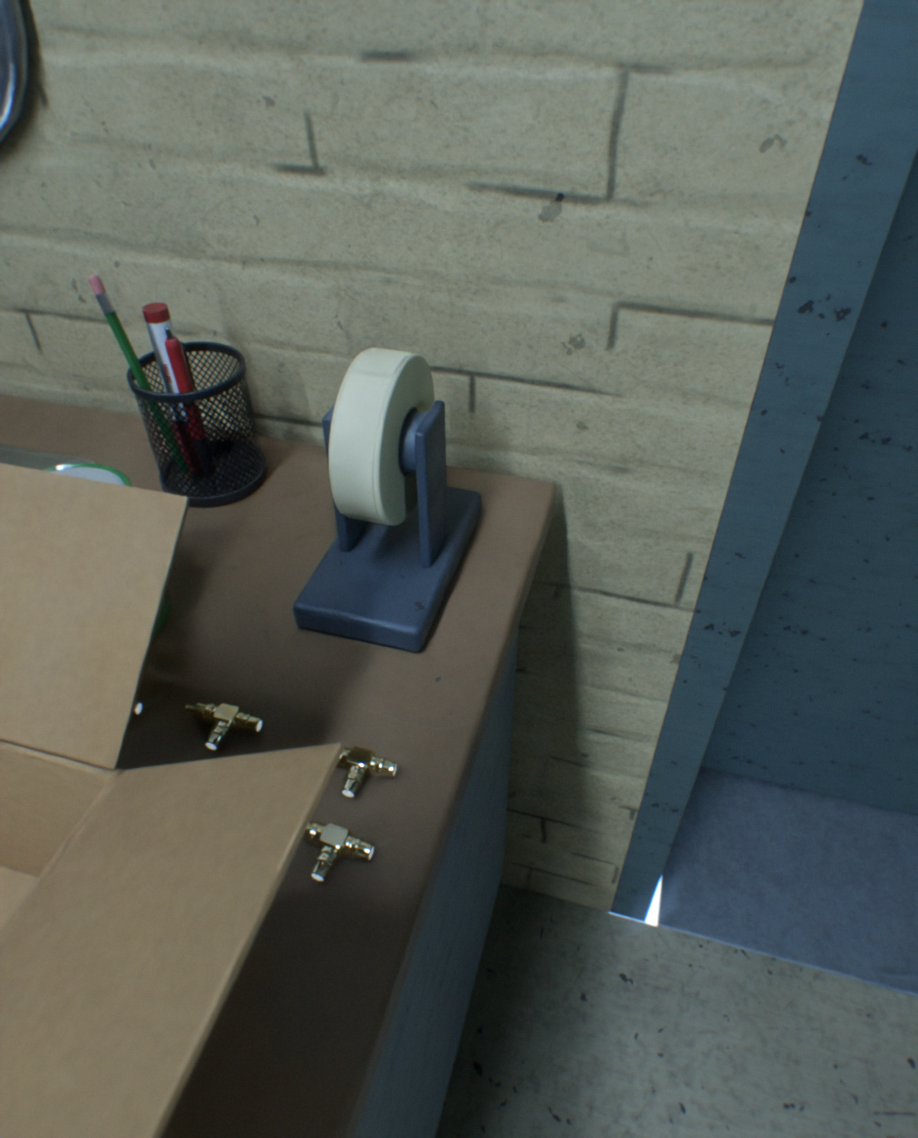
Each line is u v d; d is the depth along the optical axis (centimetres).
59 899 22.2
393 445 43.2
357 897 35.7
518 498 59.2
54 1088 16.7
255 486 59.5
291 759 21.8
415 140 49.3
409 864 36.9
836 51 40.6
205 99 51.3
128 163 55.7
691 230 48.2
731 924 106.4
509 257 52.5
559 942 105.0
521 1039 96.1
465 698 44.5
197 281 60.5
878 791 117.0
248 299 60.3
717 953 103.9
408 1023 50.3
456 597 50.8
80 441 65.2
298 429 67.3
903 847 115.0
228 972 16.8
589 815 93.6
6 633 28.4
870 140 42.7
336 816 38.8
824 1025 97.3
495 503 58.7
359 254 55.3
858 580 93.7
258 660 46.7
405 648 46.7
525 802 95.7
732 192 46.2
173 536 27.9
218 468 61.7
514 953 103.9
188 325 63.5
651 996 99.9
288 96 49.7
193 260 59.4
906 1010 98.6
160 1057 15.9
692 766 82.1
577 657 76.2
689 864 113.0
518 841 102.3
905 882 111.0
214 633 48.4
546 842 100.5
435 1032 64.2
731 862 113.3
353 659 46.7
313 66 48.2
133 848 22.3
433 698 44.5
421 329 57.8
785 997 99.8
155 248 59.6
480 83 46.2
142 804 24.0
